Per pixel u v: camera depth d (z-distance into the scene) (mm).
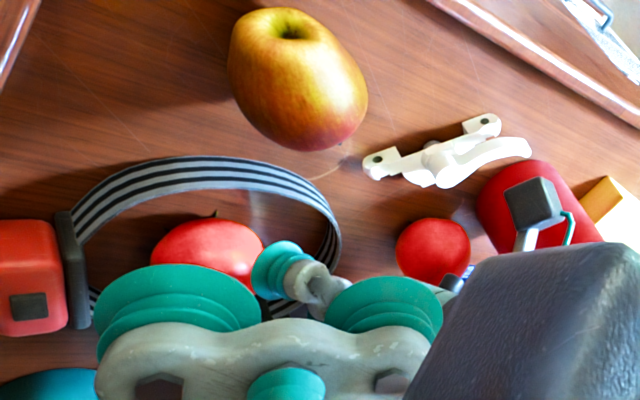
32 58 304
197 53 330
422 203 483
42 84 313
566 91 469
